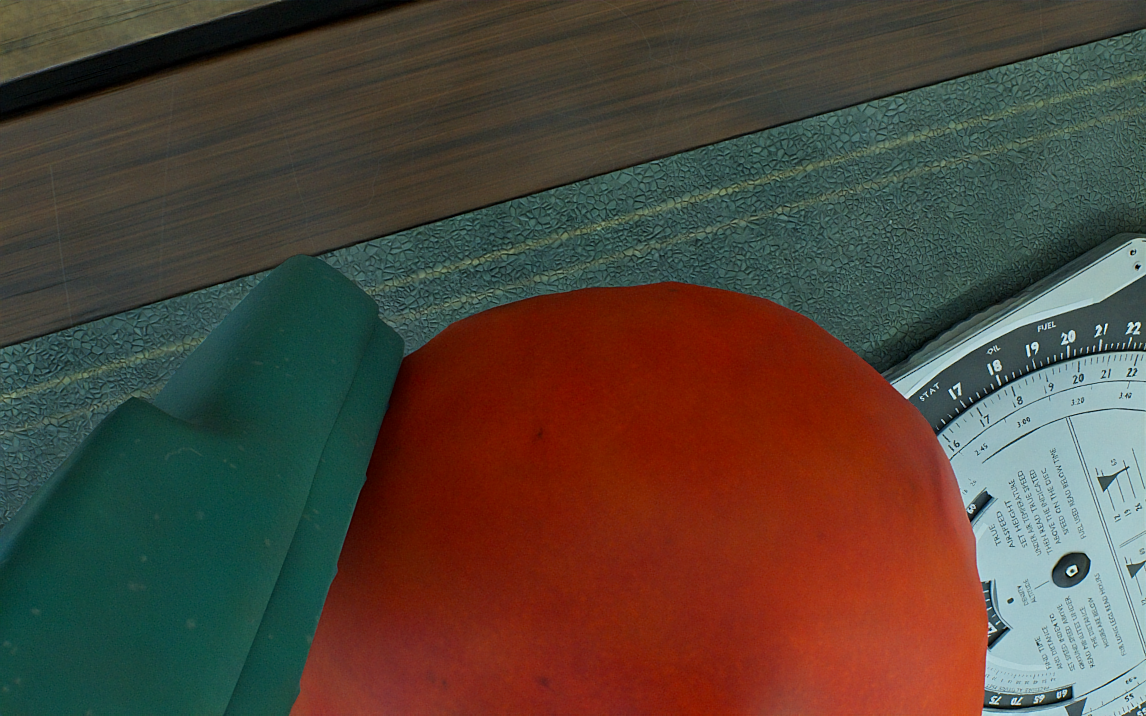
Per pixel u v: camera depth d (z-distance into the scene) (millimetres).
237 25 170
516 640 59
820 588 59
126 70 169
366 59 153
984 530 199
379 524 64
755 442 61
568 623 58
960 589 66
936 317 185
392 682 61
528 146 162
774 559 59
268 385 57
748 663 58
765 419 63
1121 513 203
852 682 60
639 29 158
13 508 171
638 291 74
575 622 58
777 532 59
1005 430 191
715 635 58
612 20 157
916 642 62
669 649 57
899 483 65
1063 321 185
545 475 60
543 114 161
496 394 65
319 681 65
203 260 161
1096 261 181
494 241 167
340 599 64
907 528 64
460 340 73
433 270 167
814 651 59
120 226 157
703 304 72
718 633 58
